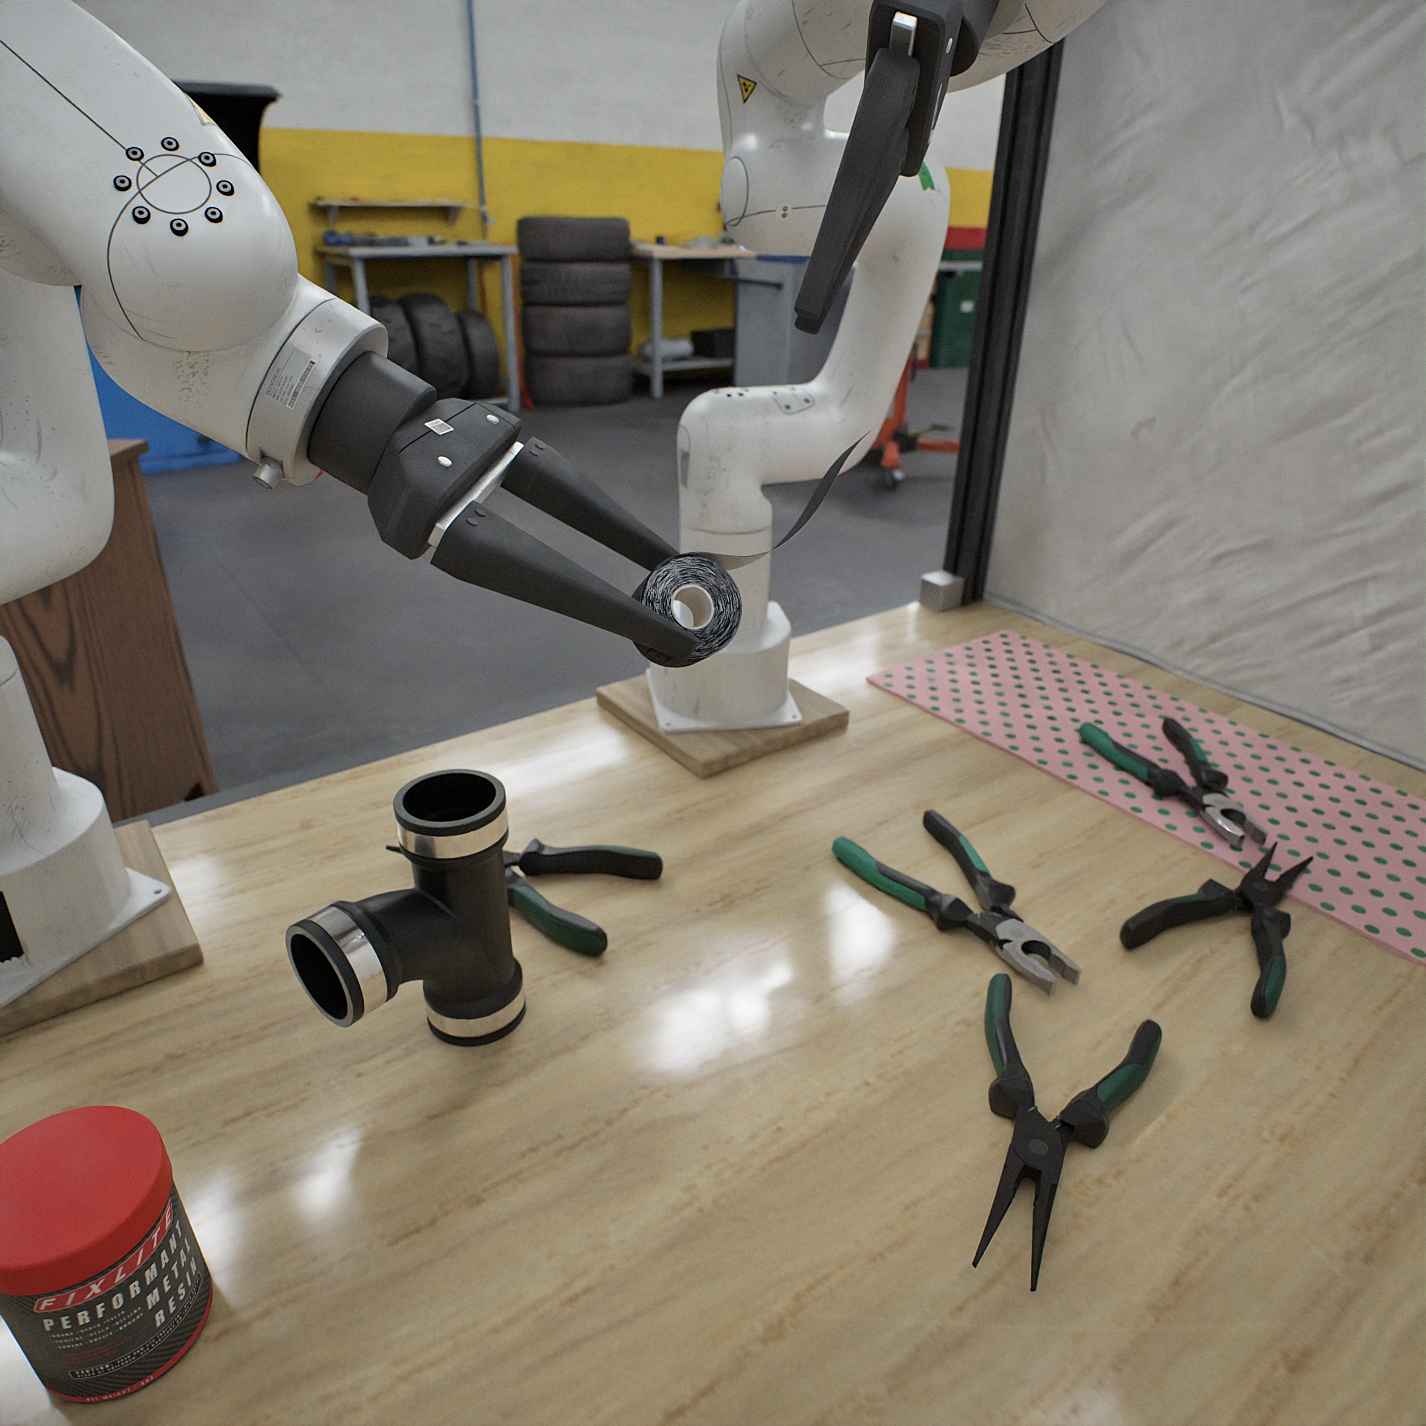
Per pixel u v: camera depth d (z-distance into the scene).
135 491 1.643
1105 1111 0.515
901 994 0.616
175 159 0.325
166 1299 0.389
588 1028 0.583
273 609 2.990
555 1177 0.493
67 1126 0.396
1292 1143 0.519
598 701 0.951
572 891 0.698
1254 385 0.911
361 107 5.168
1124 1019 0.600
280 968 0.619
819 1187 0.492
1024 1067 0.541
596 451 4.941
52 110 0.315
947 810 0.805
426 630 2.875
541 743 0.885
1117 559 1.079
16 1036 0.559
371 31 5.051
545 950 0.643
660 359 6.171
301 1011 0.587
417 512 0.373
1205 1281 0.449
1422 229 0.778
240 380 0.373
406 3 5.093
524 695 2.519
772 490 4.360
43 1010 0.567
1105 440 1.048
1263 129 0.847
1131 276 0.977
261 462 0.398
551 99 5.742
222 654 2.693
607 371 5.944
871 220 0.466
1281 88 0.825
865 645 1.100
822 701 0.937
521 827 0.767
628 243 5.765
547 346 5.837
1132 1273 0.453
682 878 0.715
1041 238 1.049
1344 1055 0.575
